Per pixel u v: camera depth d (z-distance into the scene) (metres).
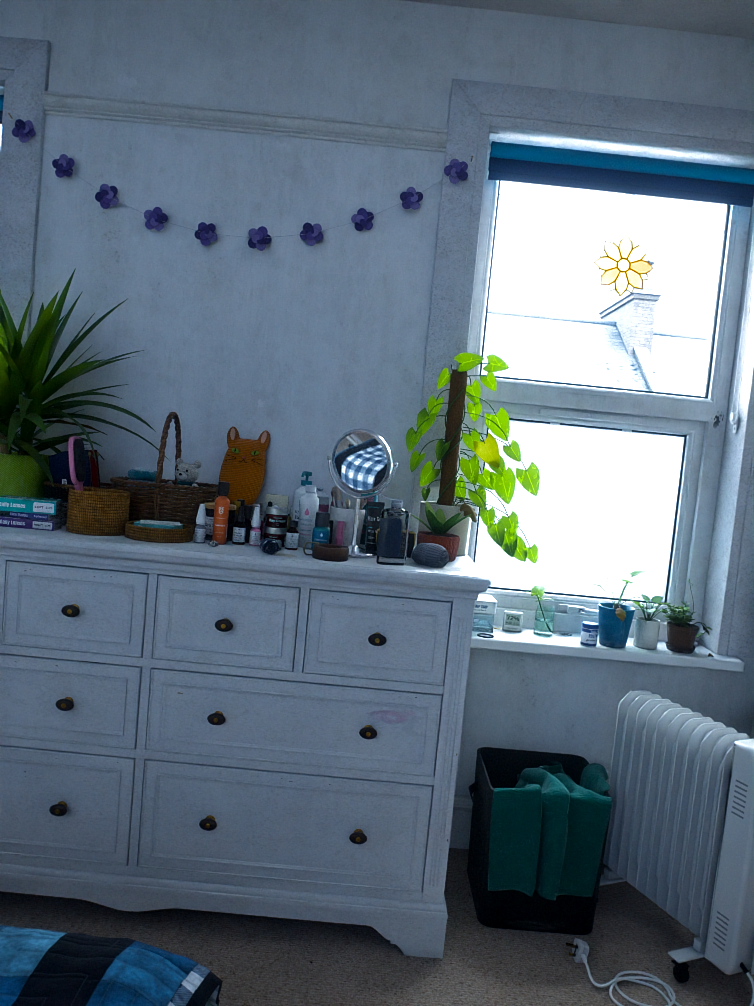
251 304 2.358
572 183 2.399
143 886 1.891
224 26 2.300
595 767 2.219
